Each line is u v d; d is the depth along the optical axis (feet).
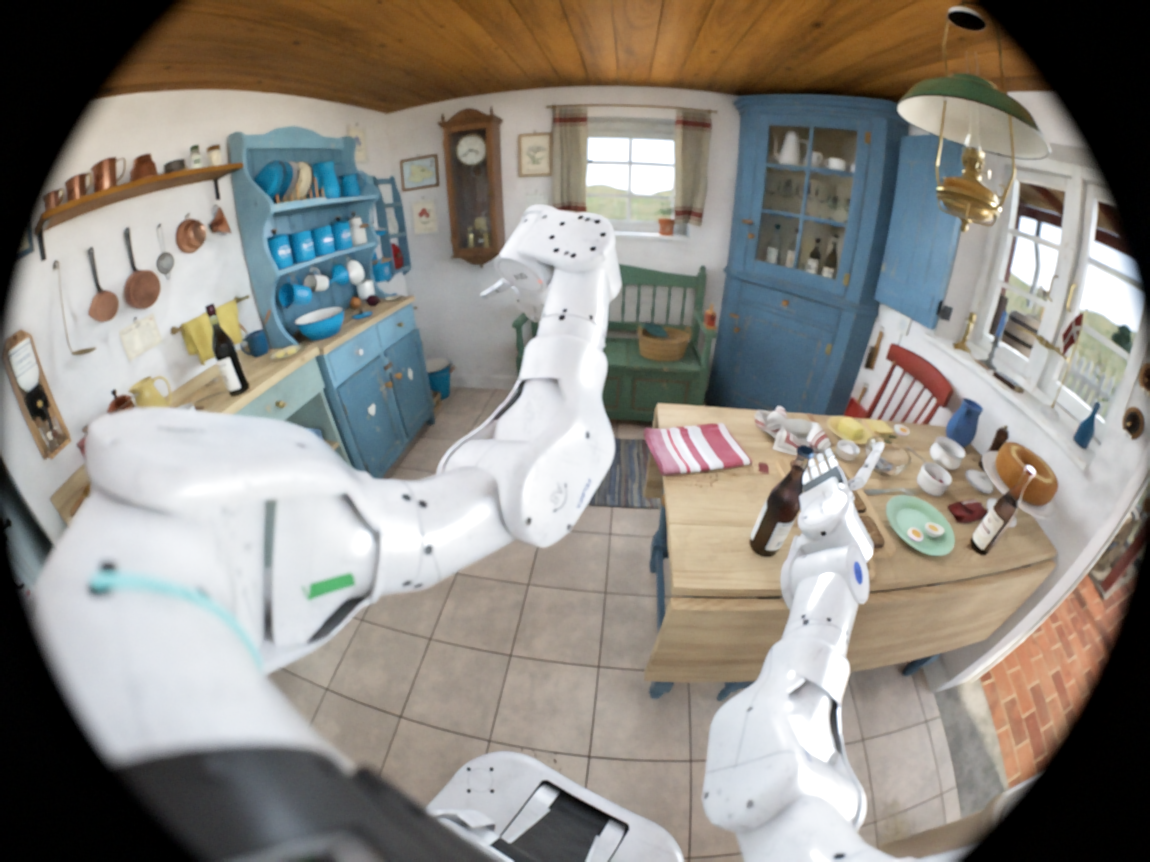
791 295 5.796
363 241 5.524
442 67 3.962
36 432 1.120
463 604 4.298
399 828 0.172
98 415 1.921
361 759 2.571
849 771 0.632
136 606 0.176
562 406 1.120
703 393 6.880
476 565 4.817
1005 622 1.999
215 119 2.461
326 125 4.409
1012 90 1.204
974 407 2.740
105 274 1.765
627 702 3.302
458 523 0.855
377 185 6.030
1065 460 1.629
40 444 1.168
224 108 2.507
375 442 5.611
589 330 1.281
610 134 6.334
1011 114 0.674
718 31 2.809
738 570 1.987
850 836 0.357
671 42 3.313
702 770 2.630
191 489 0.346
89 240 1.444
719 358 7.536
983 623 1.944
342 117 4.692
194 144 2.336
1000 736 1.736
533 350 1.277
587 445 1.126
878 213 4.109
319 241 4.588
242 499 0.422
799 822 0.443
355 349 4.959
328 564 0.610
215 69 1.800
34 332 1.016
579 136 5.789
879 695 2.888
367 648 3.662
